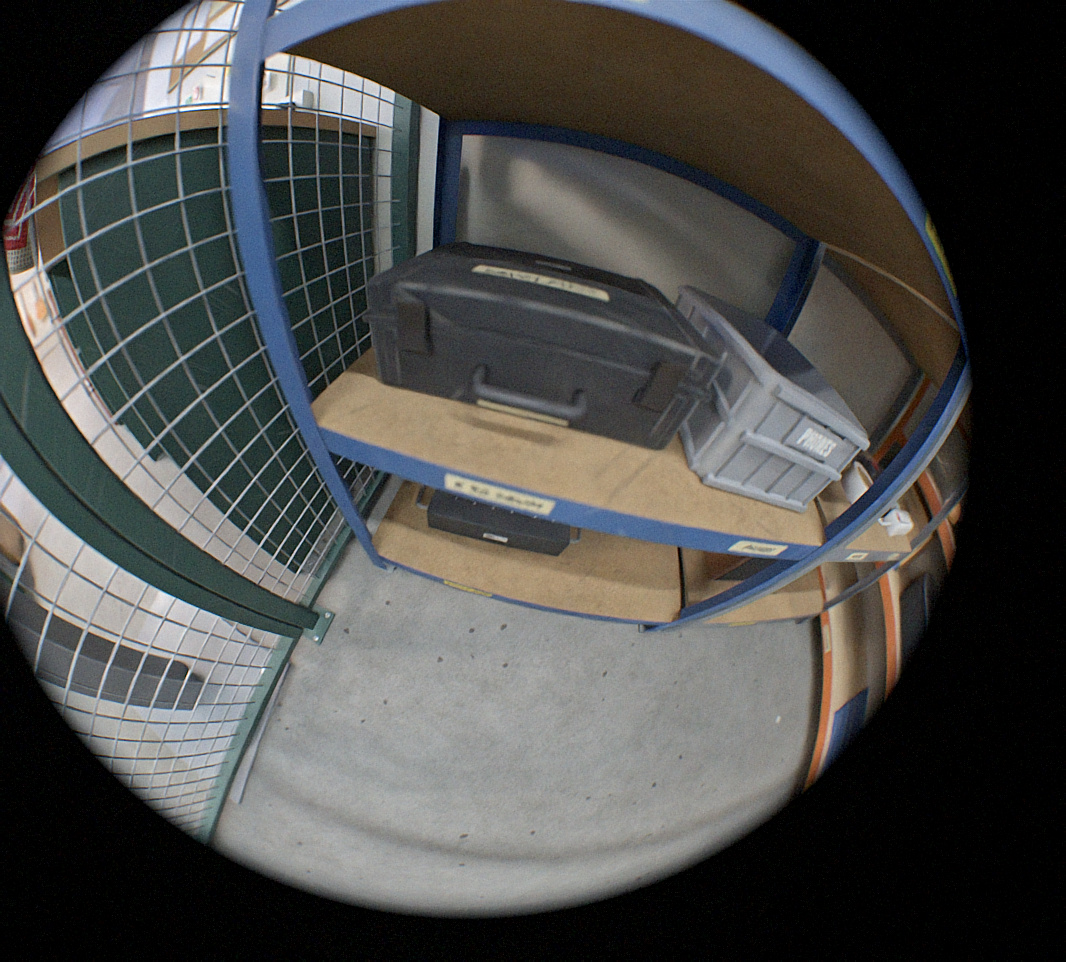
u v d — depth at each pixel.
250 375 0.375
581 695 0.430
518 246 0.516
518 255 0.384
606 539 0.616
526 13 0.054
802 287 0.280
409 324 0.256
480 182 0.445
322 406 0.306
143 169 0.092
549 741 0.351
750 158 0.138
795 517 0.215
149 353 0.201
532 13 0.053
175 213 0.164
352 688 0.420
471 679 0.467
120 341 0.123
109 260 0.111
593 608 0.494
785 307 0.338
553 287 0.272
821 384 0.219
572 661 0.495
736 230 0.329
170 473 0.721
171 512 0.620
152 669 0.196
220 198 0.211
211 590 0.255
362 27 0.065
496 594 0.521
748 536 0.208
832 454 0.156
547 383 0.274
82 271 0.083
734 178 0.225
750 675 0.352
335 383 0.338
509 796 0.246
